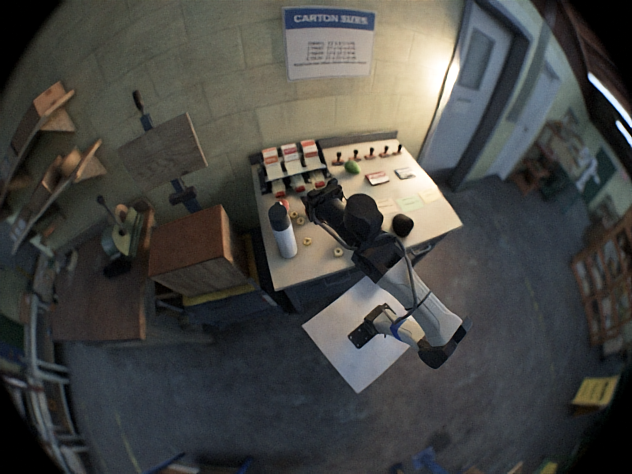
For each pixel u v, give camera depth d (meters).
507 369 1.057
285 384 1.226
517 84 0.774
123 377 1.056
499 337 1.247
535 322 1.221
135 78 0.418
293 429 1.033
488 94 1.070
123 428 0.716
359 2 0.432
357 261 0.377
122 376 1.058
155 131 0.560
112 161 0.646
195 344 1.347
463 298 1.493
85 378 0.870
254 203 1.345
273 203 0.904
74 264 0.752
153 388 1.077
